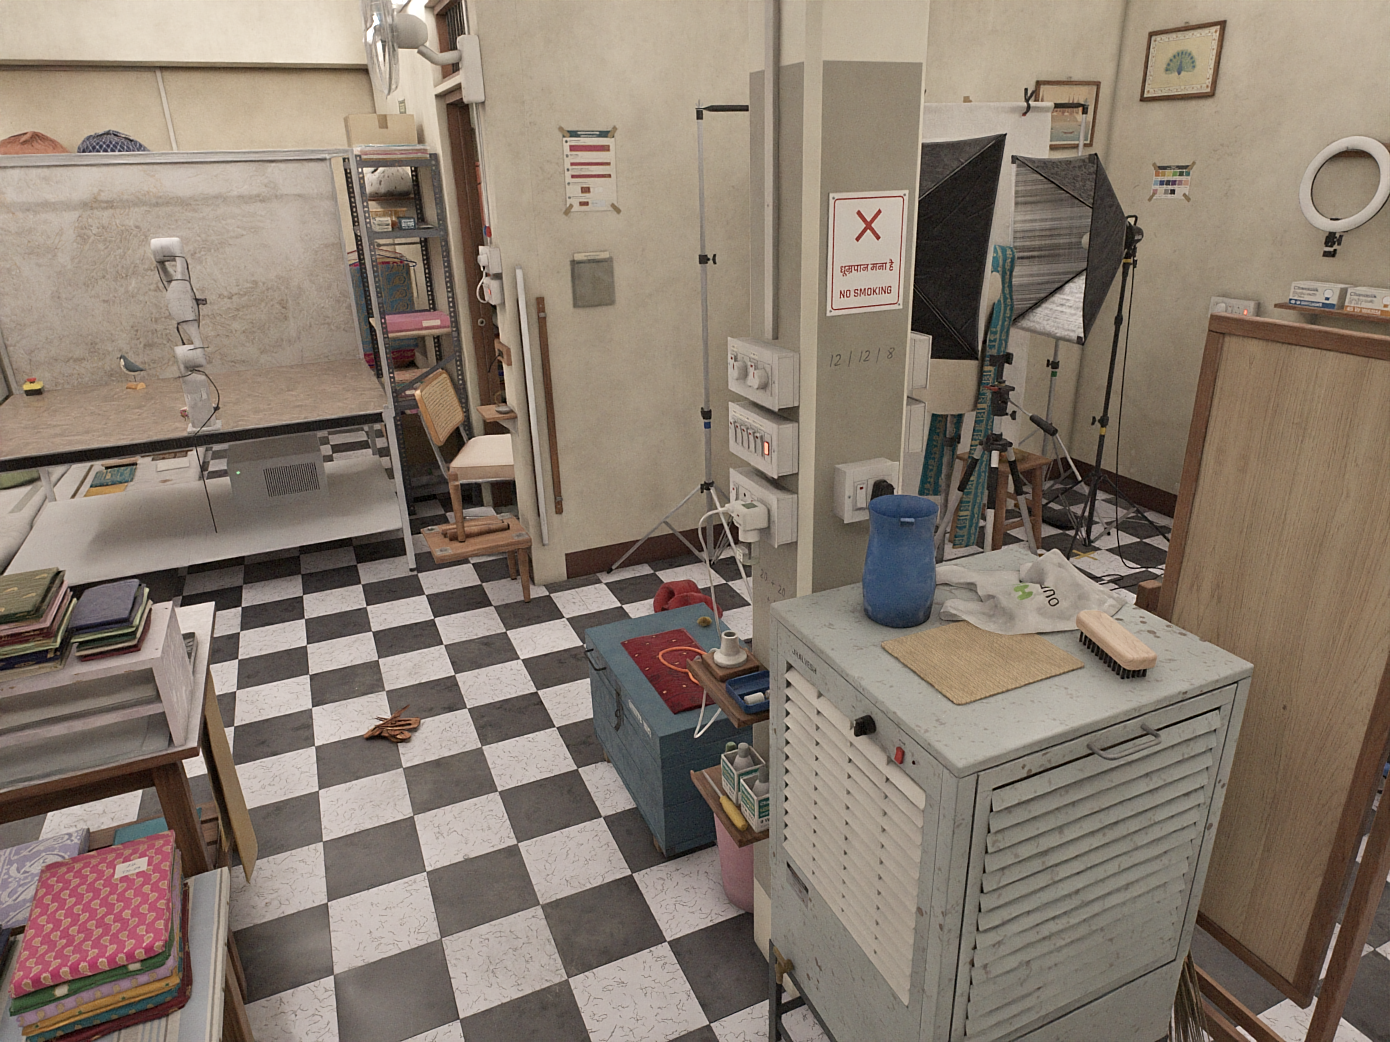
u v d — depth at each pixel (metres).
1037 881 1.265
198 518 4.337
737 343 1.604
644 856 2.468
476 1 3.219
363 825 2.611
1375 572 1.396
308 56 5.915
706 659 1.844
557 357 3.770
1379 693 1.416
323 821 2.631
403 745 2.970
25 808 1.742
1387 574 1.380
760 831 1.796
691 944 2.186
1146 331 4.577
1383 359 1.328
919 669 1.322
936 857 1.201
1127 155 4.499
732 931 2.219
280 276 4.753
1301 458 1.471
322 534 4.106
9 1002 1.538
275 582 4.176
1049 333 3.732
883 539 1.409
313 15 5.853
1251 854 1.687
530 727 3.048
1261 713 1.618
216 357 4.749
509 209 3.497
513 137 3.418
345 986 2.096
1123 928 1.402
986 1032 1.343
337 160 6.466
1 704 1.722
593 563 4.157
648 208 3.723
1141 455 4.737
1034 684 1.286
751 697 1.699
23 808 1.741
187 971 1.571
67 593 1.793
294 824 2.622
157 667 1.709
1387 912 2.220
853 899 1.450
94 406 4.137
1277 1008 1.981
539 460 3.842
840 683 1.361
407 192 5.209
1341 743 1.492
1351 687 1.461
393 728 2.991
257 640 3.661
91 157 3.228
